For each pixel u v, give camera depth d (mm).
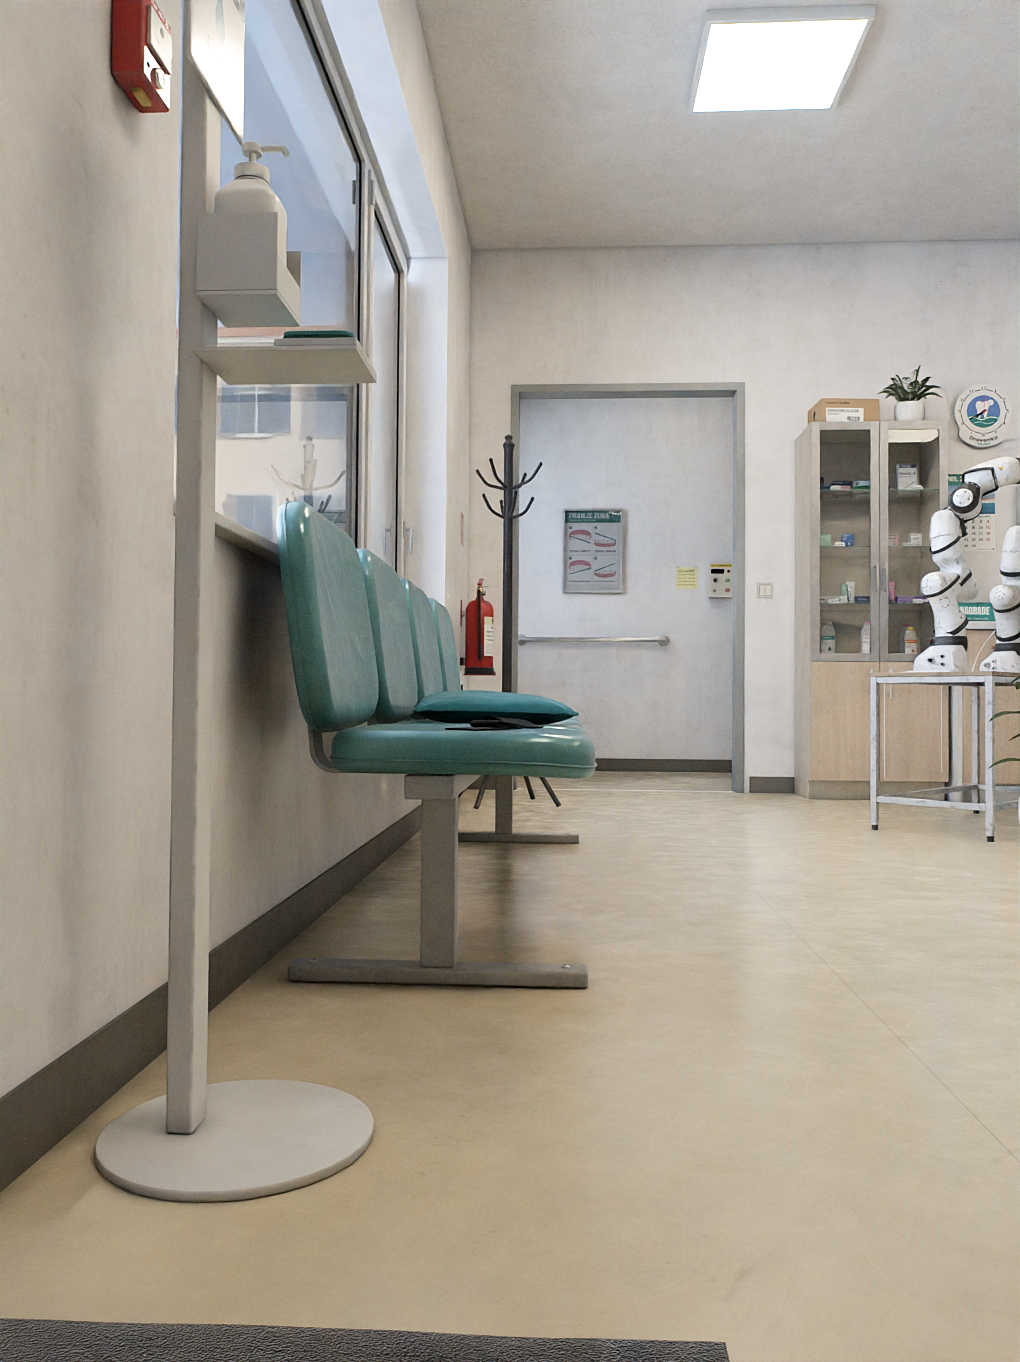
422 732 1664
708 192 5104
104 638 1260
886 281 5634
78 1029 1200
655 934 2185
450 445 4856
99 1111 1228
